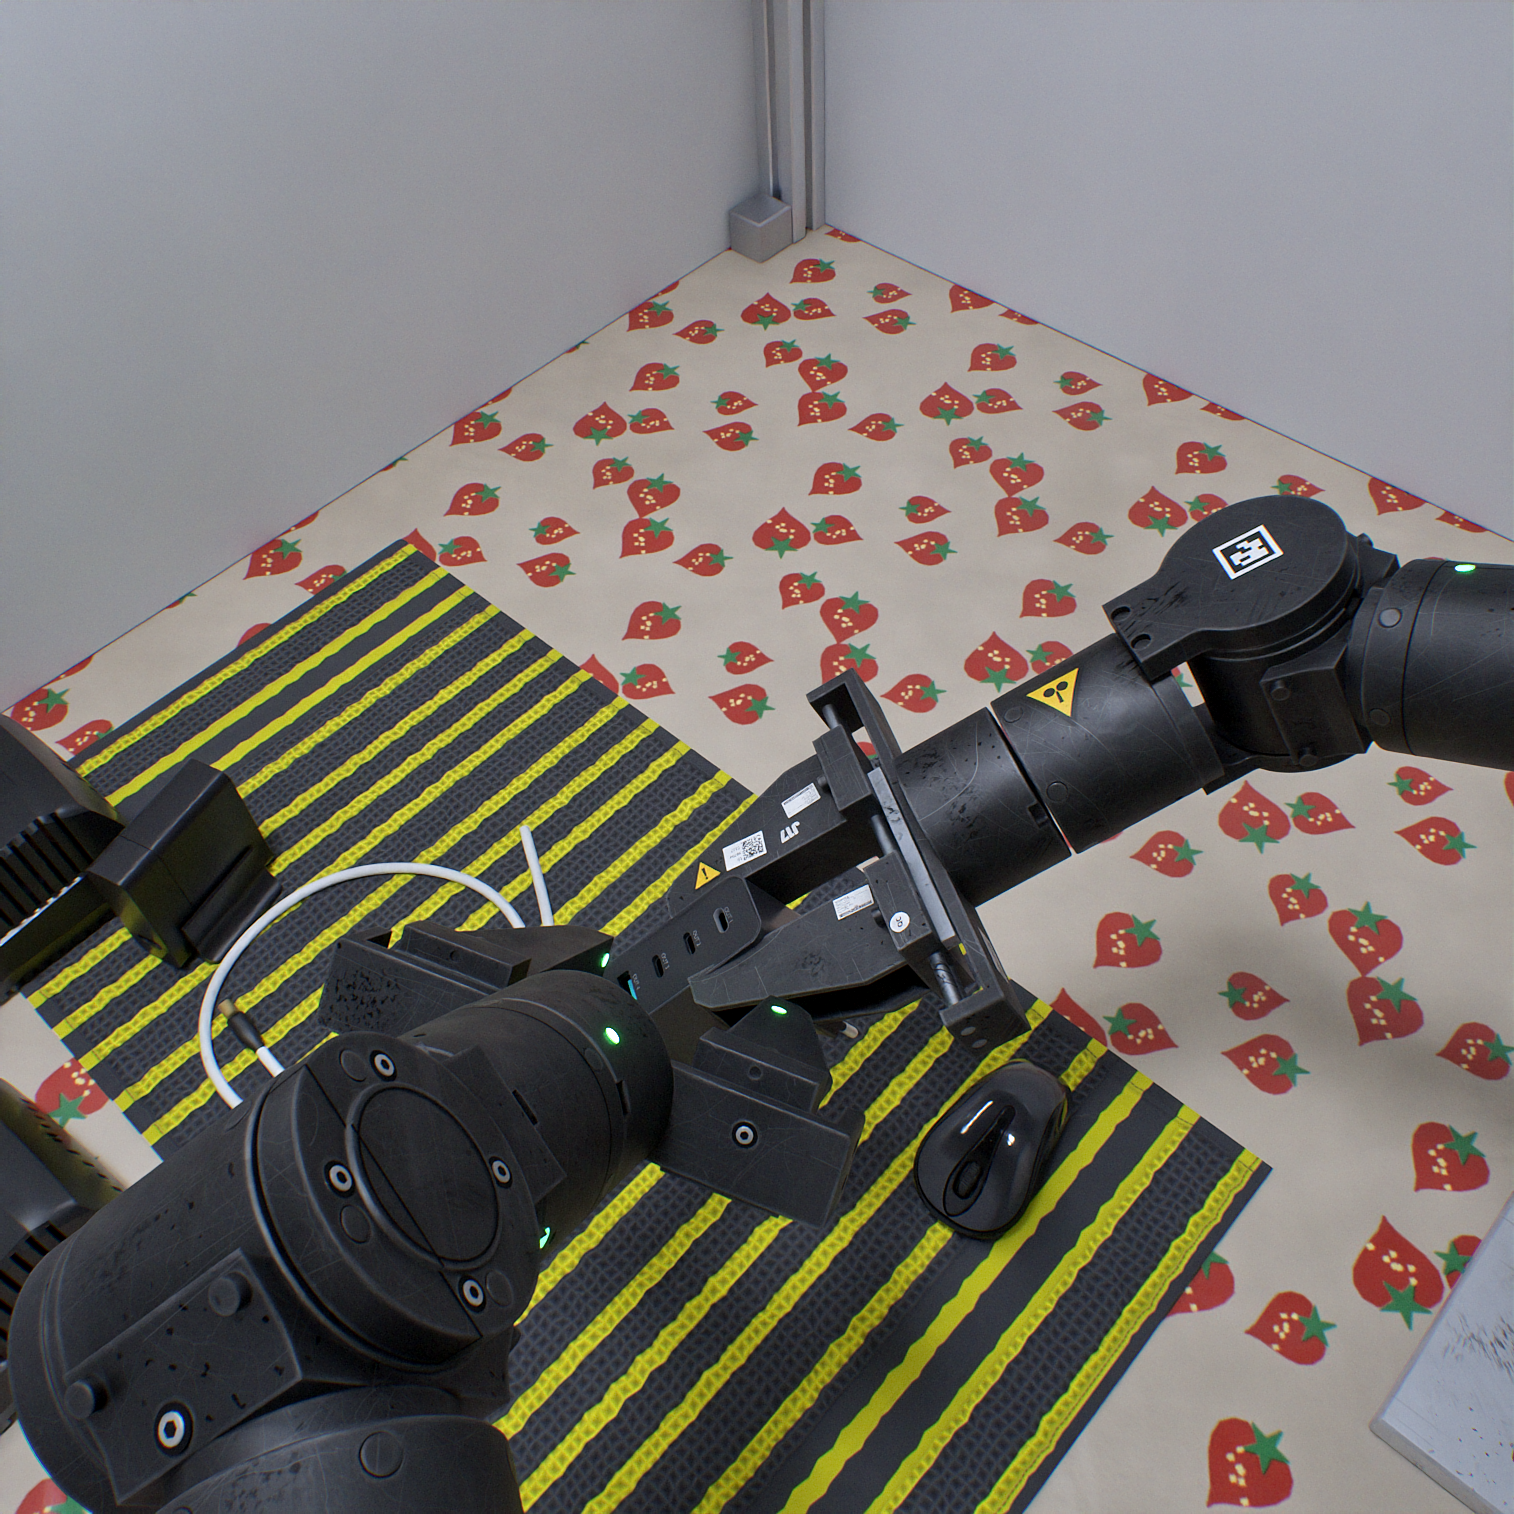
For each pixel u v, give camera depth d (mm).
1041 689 453
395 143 907
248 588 972
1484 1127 699
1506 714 381
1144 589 447
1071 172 1014
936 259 1156
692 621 935
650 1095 347
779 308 1147
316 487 1006
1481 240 842
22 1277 612
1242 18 861
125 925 766
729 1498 609
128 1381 218
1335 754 441
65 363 820
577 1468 619
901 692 889
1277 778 836
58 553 881
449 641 930
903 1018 747
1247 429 1031
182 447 907
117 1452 218
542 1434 628
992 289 1133
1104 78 950
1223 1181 685
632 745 869
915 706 882
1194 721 434
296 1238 216
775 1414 629
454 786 855
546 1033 318
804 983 455
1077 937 775
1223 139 918
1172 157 951
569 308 1100
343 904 806
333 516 1014
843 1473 613
